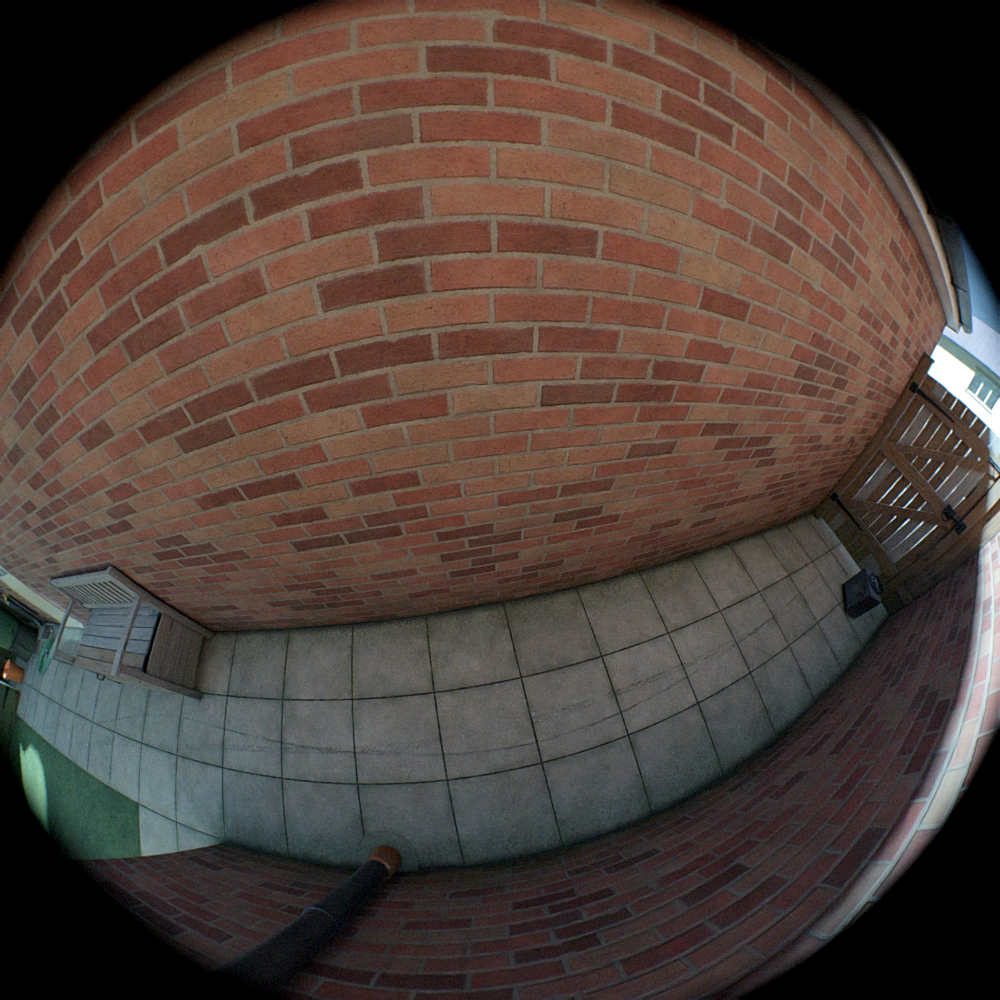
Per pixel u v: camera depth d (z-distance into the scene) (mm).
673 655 1360
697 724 1087
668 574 1705
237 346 433
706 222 371
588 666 1371
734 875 252
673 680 1267
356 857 706
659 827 695
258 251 313
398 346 545
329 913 269
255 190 224
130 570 816
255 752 976
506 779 1017
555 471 924
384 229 360
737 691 1157
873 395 853
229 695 1159
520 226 396
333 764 1015
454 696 1291
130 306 250
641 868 470
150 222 159
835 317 519
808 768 495
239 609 1238
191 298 317
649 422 830
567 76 148
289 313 426
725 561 1735
